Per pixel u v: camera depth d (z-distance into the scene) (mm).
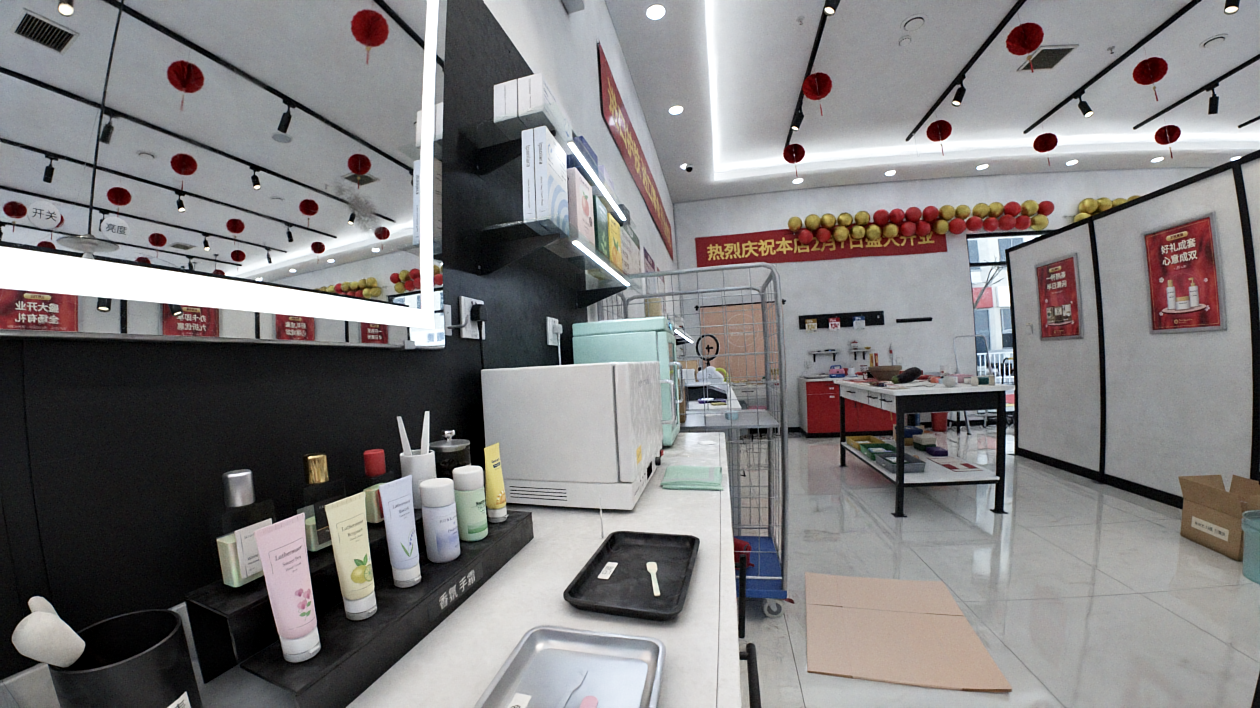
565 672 334
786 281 5778
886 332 5390
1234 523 1286
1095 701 878
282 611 277
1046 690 967
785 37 2969
